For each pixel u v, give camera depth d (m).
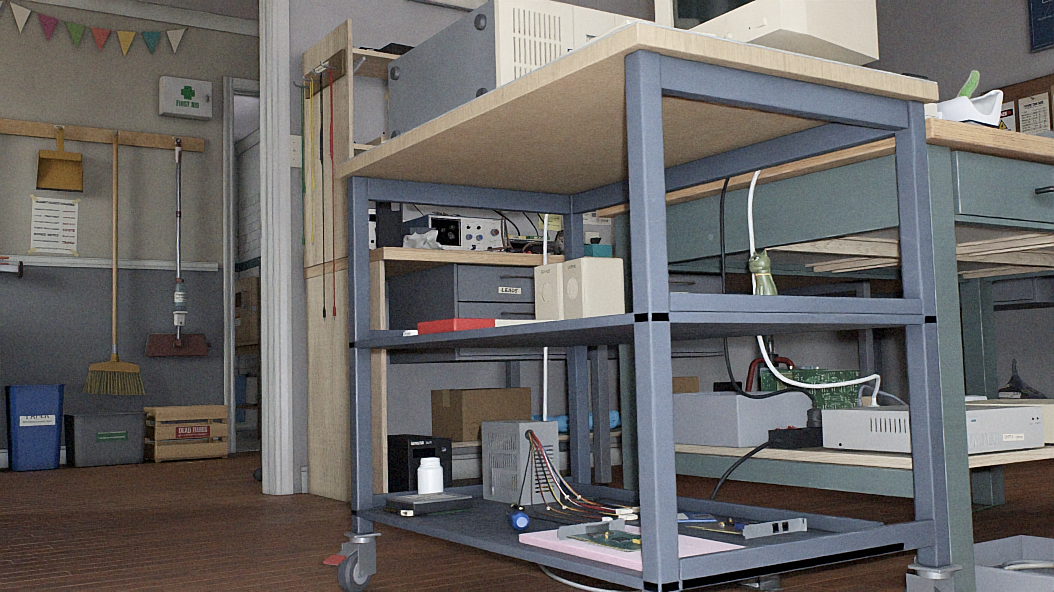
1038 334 4.510
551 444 1.940
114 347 5.326
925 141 1.503
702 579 1.209
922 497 1.463
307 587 1.945
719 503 1.695
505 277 3.306
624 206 2.178
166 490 3.775
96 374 5.328
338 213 3.366
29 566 2.254
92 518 3.038
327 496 3.411
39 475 4.557
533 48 1.610
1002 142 1.643
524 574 2.015
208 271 5.681
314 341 3.537
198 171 5.696
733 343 4.734
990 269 2.769
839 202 1.752
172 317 5.557
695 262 2.341
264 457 3.582
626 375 2.201
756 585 1.808
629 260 2.200
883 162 1.677
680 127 1.629
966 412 1.657
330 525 2.761
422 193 2.025
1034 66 4.550
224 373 5.672
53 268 5.258
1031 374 4.534
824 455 1.800
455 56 1.718
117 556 2.355
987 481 2.809
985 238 2.091
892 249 2.122
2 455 5.053
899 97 1.481
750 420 1.963
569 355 2.205
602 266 1.995
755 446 1.967
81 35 5.406
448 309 3.264
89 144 5.400
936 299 1.569
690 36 1.249
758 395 1.917
